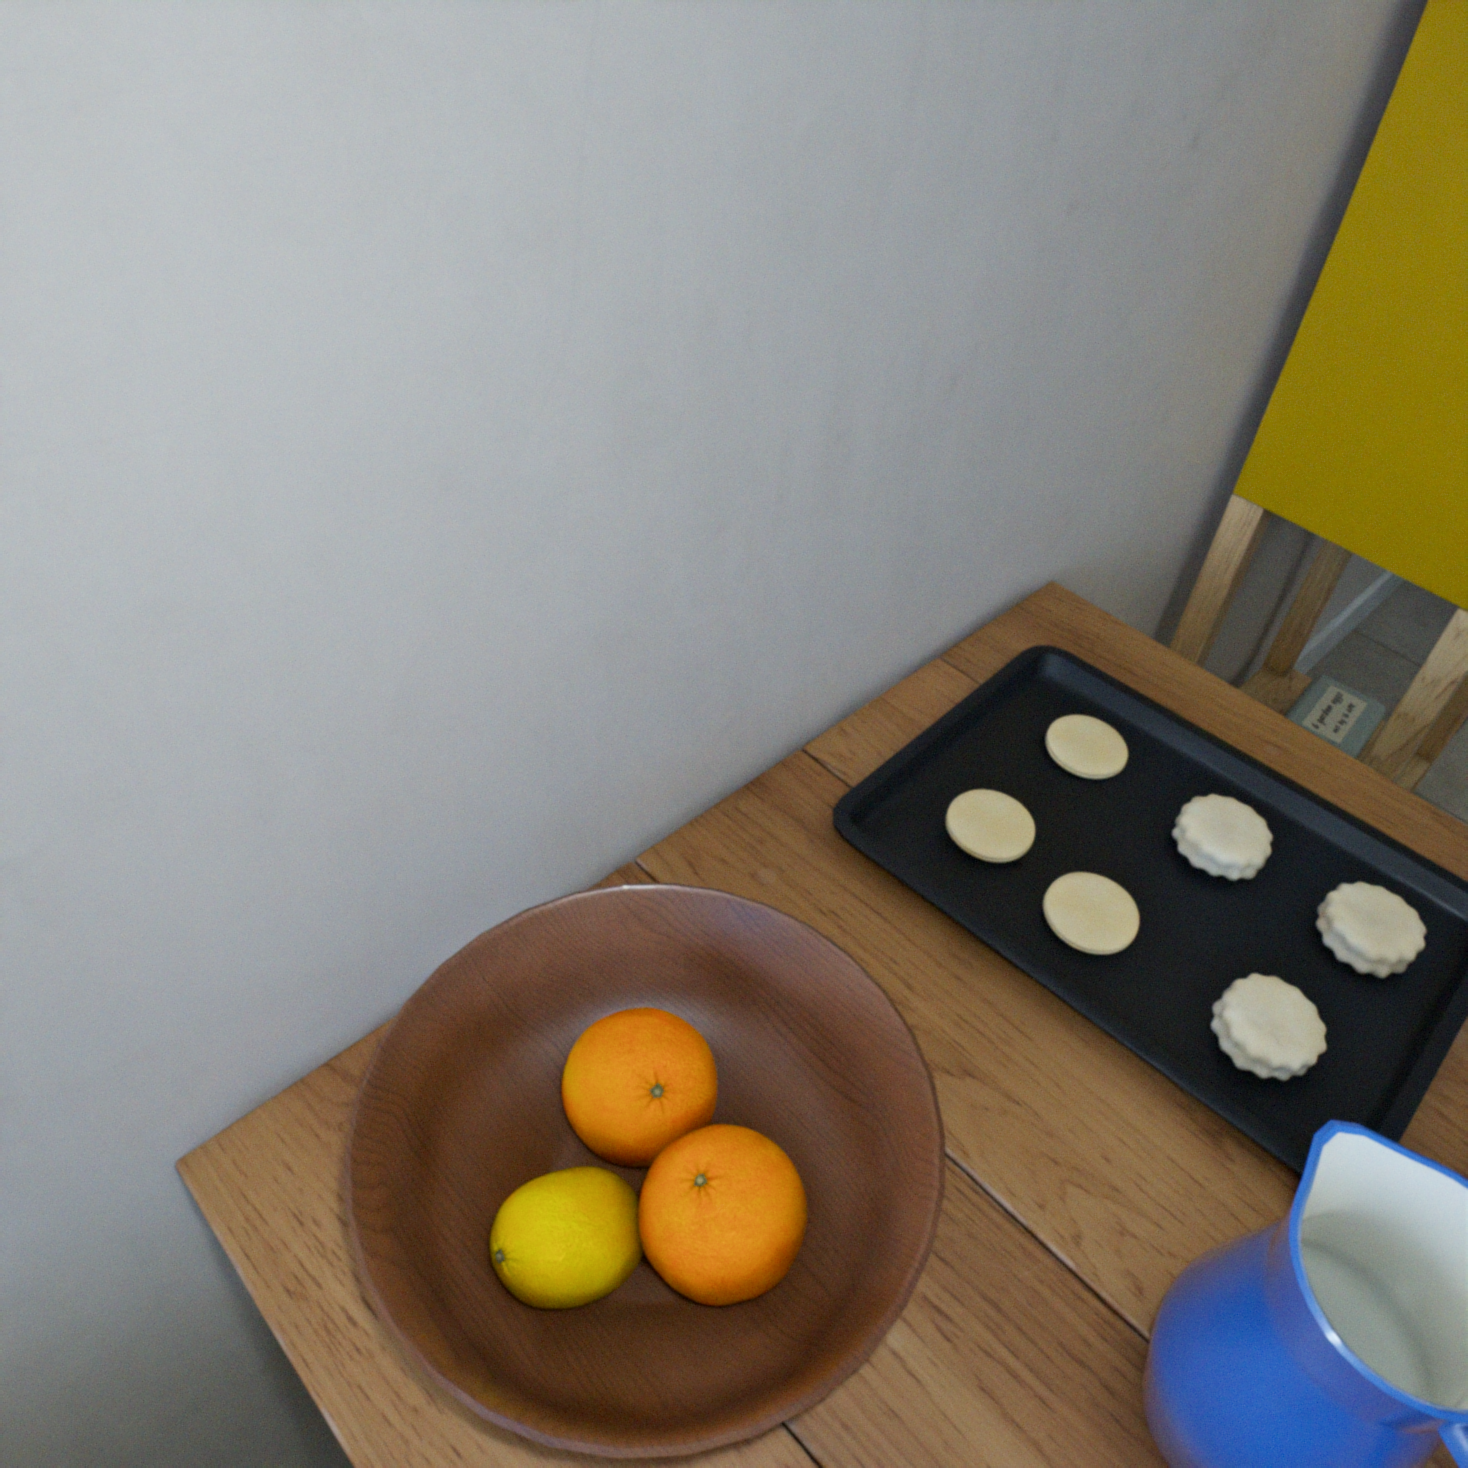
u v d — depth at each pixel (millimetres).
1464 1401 361
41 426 335
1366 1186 402
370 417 414
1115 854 716
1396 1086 595
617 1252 477
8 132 287
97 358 335
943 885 692
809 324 557
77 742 403
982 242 619
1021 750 779
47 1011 461
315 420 399
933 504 745
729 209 478
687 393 524
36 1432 619
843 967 546
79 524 360
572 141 407
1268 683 1636
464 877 613
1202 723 808
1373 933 645
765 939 569
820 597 711
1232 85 713
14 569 353
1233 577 1150
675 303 487
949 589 833
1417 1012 640
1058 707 812
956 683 827
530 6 367
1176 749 784
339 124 346
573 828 661
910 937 665
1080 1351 505
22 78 283
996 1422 483
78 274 318
